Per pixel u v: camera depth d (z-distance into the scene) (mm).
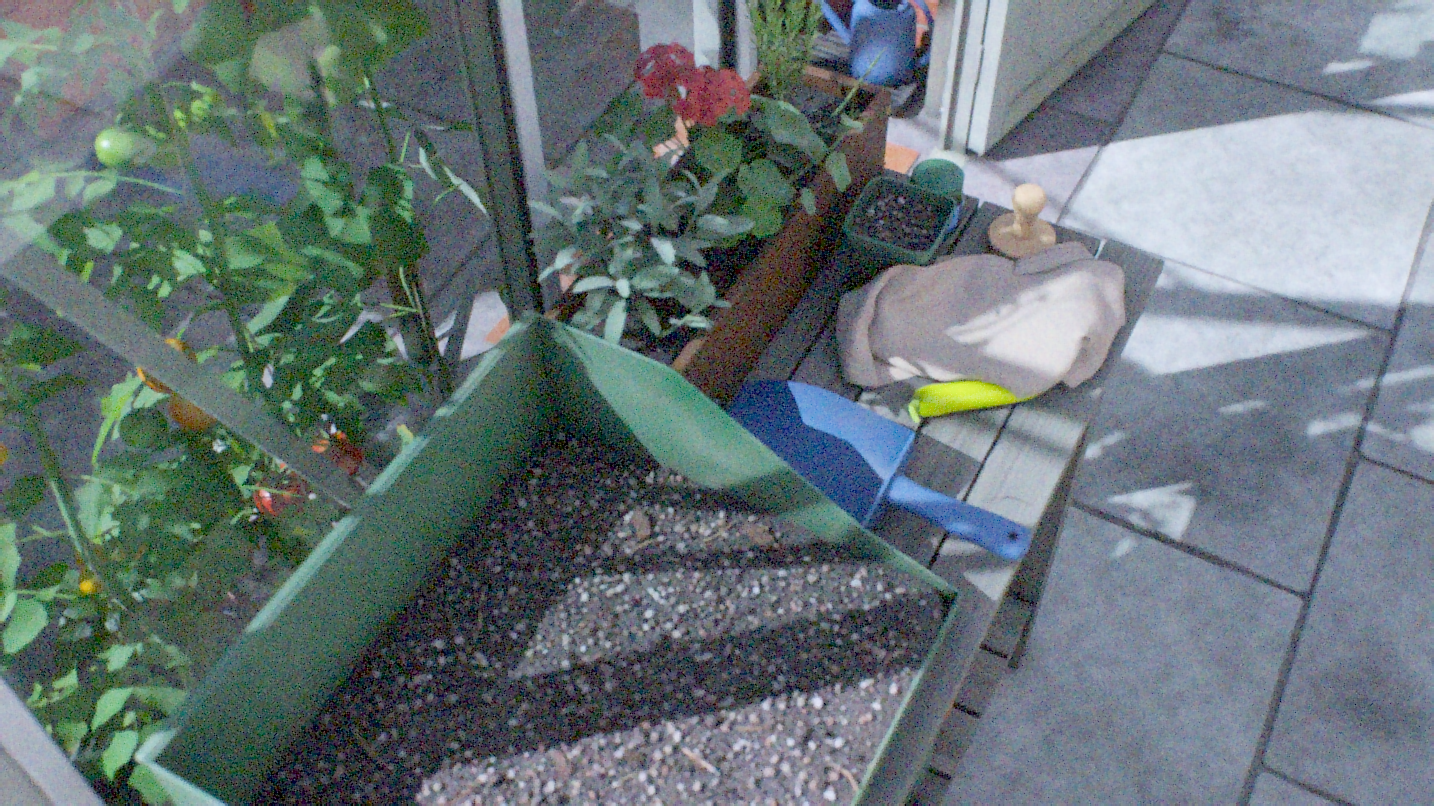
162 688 1332
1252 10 3043
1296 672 1999
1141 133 2782
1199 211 2632
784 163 1271
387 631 1129
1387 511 2178
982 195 2670
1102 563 2124
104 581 1326
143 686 1328
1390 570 2108
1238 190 2668
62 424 2340
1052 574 2113
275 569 2004
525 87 1199
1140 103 2844
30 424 1153
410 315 1676
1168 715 1958
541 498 1211
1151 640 2036
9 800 954
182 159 1209
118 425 1427
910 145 2769
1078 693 1983
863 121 1394
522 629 1124
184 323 2487
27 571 2150
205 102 1275
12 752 931
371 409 2213
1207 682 1991
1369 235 2582
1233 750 1922
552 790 1031
